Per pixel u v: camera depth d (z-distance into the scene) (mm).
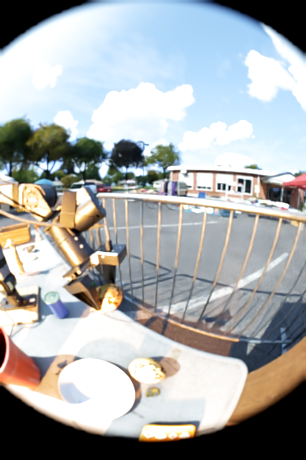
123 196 777
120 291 262
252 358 335
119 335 264
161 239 2805
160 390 97
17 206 168
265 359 256
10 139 10014
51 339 181
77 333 238
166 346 232
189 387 97
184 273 1634
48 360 108
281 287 953
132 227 3593
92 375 117
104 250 209
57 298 275
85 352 183
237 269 1579
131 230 3348
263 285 1118
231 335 638
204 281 1435
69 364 127
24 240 732
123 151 29572
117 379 120
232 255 1995
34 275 435
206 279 1469
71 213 200
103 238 2768
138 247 2414
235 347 508
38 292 338
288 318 496
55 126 15656
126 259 1983
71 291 185
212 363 153
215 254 2089
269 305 789
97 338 239
